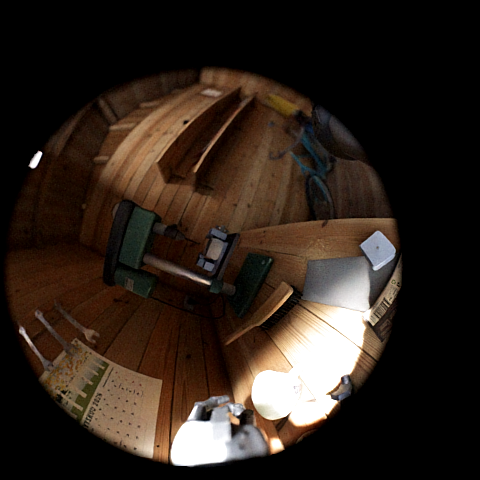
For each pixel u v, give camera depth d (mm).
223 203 760
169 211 741
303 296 193
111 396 86
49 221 299
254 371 209
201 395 191
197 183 640
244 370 241
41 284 148
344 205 379
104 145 485
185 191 715
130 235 326
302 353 127
